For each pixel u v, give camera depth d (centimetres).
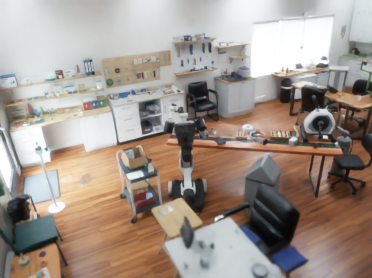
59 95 531.0
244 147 402.0
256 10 669.0
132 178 363.2
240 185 449.1
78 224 386.3
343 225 361.8
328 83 734.1
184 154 362.9
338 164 412.4
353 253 322.1
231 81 649.7
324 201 405.1
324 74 777.8
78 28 521.1
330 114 395.8
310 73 778.9
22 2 469.3
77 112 539.2
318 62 834.7
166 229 281.5
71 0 499.3
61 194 448.6
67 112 550.7
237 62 700.9
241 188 442.1
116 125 567.5
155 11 569.7
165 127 370.9
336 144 397.1
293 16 722.1
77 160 542.8
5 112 514.9
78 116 528.7
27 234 309.5
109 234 367.5
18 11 471.5
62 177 492.2
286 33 743.4
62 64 532.2
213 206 407.6
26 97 526.3
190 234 241.6
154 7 565.9
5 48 483.2
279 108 735.5
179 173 487.6
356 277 294.6
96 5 519.6
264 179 346.6
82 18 517.7
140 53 588.7
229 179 465.1
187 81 660.7
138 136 594.6
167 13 581.6
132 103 559.4
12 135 490.5
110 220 390.9
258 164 350.4
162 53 607.0
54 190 458.0
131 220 378.5
